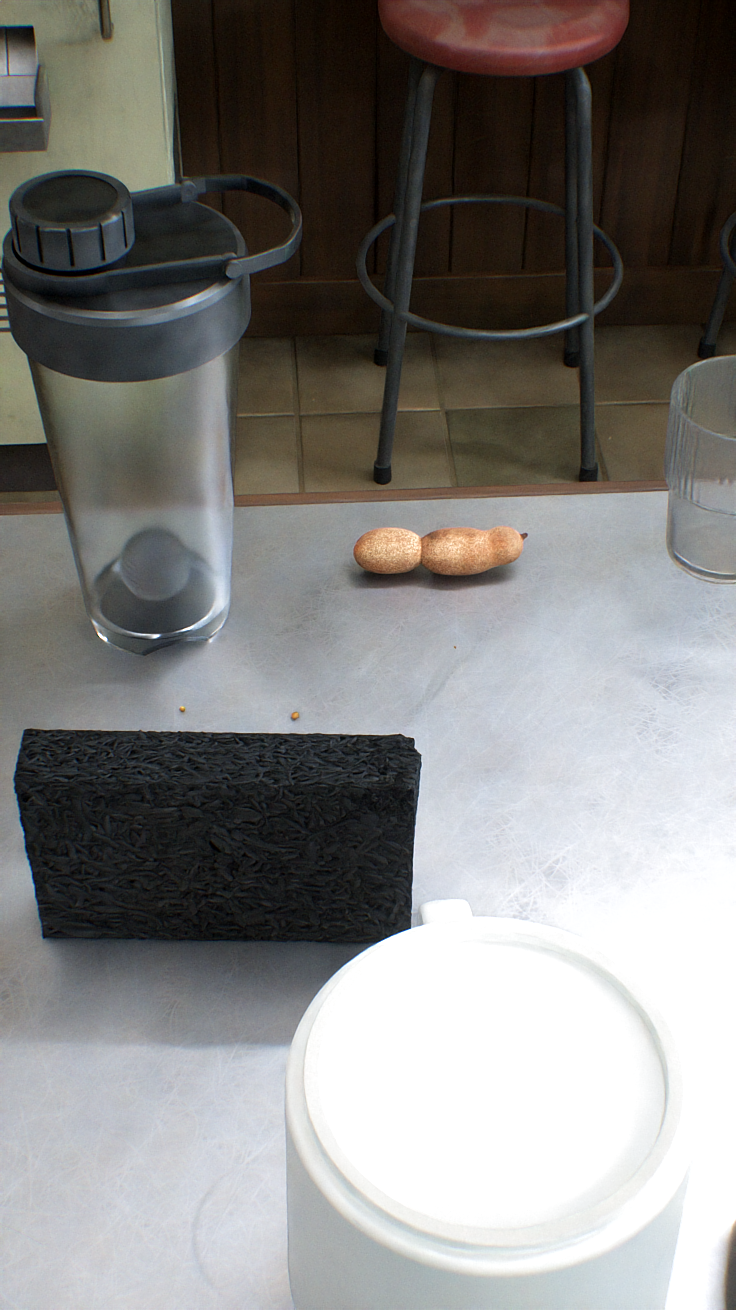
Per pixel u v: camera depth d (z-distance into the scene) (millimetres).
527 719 797
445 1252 502
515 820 755
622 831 751
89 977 694
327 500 908
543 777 773
